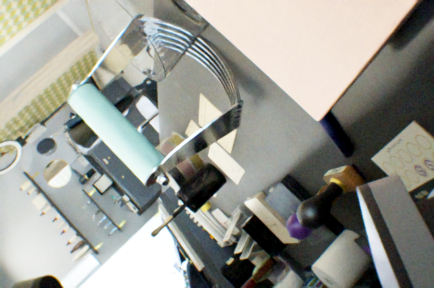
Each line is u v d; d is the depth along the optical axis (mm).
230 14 247
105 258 5007
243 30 249
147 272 3168
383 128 339
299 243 751
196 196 783
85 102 446
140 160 427
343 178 414
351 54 193
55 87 4857
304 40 213
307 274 785
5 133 4708
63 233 4948
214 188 796
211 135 455
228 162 716
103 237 5066
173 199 1264
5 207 5024
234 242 1242
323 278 537
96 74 462
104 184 5132
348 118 368
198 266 1283
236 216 899
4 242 4921
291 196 562
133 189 4843
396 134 331
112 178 4910
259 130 531
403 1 150
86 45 4719
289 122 456
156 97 2593
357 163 409
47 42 4963
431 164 320
